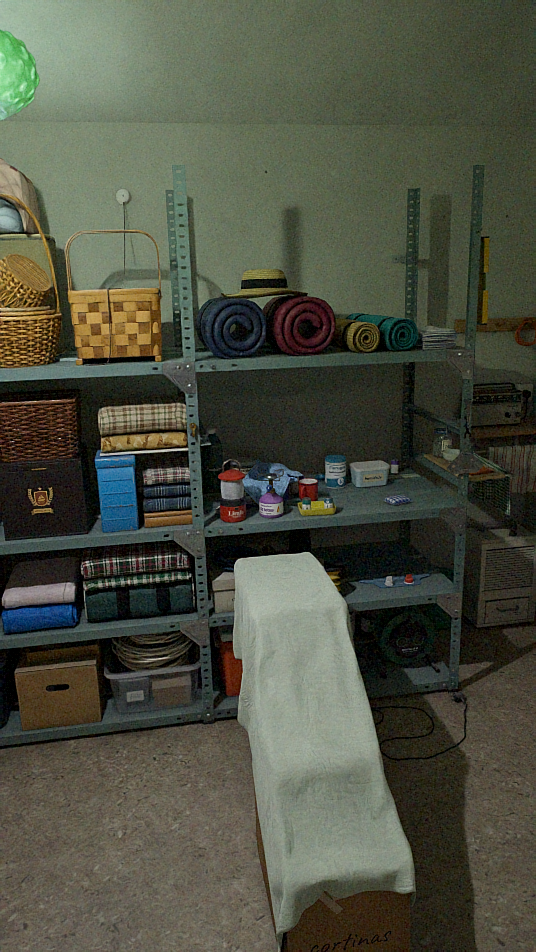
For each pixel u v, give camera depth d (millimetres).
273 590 2136
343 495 2782
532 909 1867
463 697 2774
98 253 2891
